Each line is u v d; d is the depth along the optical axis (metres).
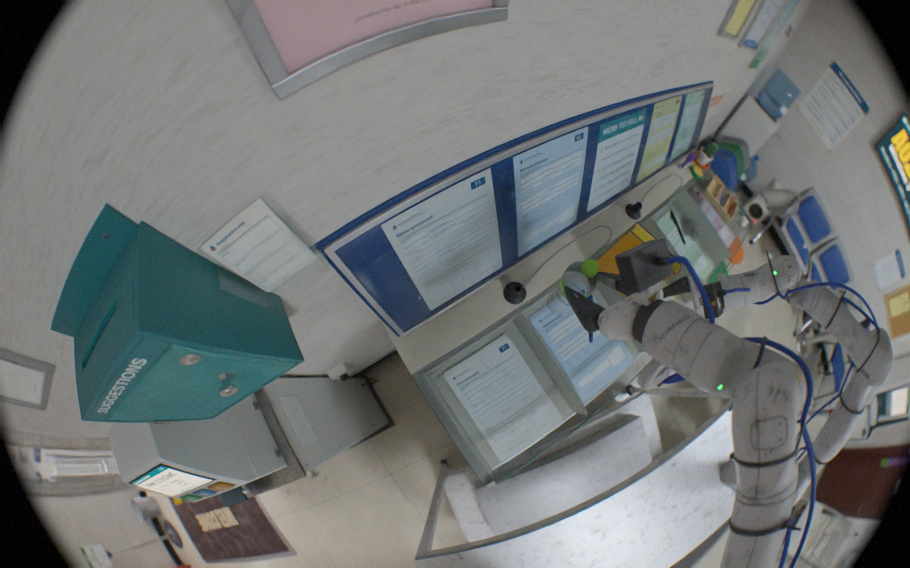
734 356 0.178
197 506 1.065
